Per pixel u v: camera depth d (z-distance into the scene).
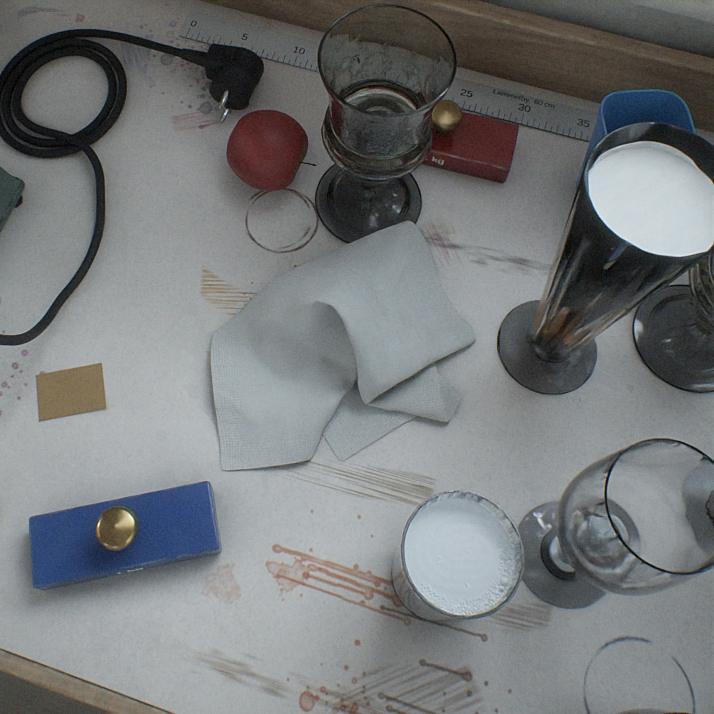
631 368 0.639
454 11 0.699
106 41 0.770
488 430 0.619
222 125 0.731
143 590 0.573
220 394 0.620
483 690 0.548
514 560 0.480
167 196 0.702
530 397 0.630
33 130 0.720
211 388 0.632
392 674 0.551
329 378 0.628
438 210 0.696
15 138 0.725
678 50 0.679
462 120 0.706
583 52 0.693
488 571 0.479
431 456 0.611
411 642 0.559
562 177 0.710
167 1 0.790
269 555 0.582
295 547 0.585
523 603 0.570
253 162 0.657
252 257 0.678
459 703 0.544
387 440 0.616
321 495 0.599
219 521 0.592
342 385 0.625
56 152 0.712
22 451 0.612
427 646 0.558
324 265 0.639
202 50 0.766
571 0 0.693
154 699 0.545
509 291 0.666
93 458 0.610
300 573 0.577
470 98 0.741
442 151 0.693
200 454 0.612
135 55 0.763
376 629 0.563
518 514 0.594
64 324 0.654
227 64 0.717
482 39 0.717
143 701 0.545
